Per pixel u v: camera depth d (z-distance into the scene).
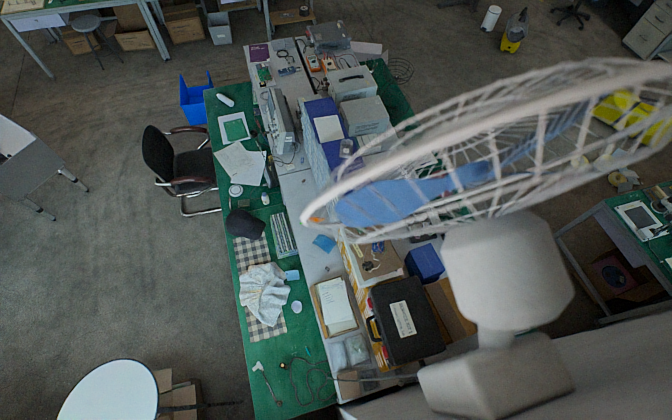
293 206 1.902
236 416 2.345
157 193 3.242
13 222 3.054
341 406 1.741
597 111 3.811
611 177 3.388
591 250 3.044
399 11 4.854
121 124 3.667
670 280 2.123
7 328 2.604
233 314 2.697
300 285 2.008
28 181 2.682
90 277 2.819
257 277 1.988
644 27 4.242
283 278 2.022
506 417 0.391
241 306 1.938
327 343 1.530
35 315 2.657
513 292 0.338
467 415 0.440
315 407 1.696
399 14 4.817
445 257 0.401
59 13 3.451
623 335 0.764
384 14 4.808
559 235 2.872
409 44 4.477
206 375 2.474
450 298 1.487
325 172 1.612
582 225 3.171
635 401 0.300
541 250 0.343
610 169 0.320
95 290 2.766
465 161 3.519
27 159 2.601
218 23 4.414
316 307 1.606
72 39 4.059
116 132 3.609
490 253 0.349
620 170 3.468
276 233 2.117
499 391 0.399
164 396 2.130
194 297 2.757
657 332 0.640
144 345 2.566
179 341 2.587
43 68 3.852
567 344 0.984
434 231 0.398
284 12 4.537
